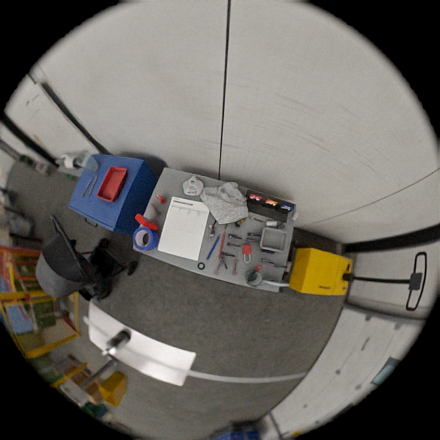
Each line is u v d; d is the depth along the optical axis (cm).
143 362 116.4
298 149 52.4
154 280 147.4
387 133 17.7
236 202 67.8
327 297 138.5
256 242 66.7
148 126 63.6
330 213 94.5
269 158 66.1
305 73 20.5
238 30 13.4
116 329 128.4
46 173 191.0
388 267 79.9
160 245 68.2
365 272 120.1
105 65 22.2
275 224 67.9
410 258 45.2
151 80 34.6
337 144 38.9
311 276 99.5
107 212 67.3
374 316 65.5
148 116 55.8
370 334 55.2
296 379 101.5
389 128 15.4
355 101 18.5
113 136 76.1
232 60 24.5
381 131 19.5
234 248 68.3
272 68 23.5
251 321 136.2
